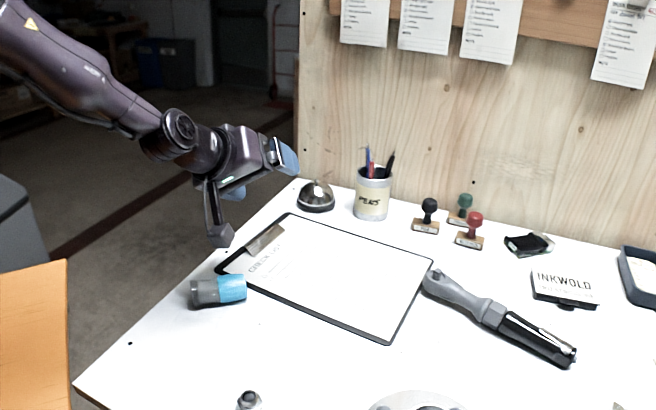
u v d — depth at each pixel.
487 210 0.833
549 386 0.471
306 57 0.840
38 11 5.793
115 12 5.299
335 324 0.563
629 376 0.476
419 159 0.844
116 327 1.640
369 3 0.721
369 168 0.761
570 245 0.762
